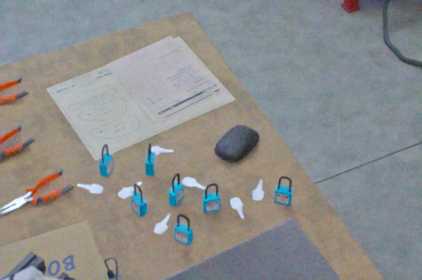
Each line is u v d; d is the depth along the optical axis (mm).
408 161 3230
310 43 3694
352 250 1902
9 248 1891
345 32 3748
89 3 3863
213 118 2180
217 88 2255
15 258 1873
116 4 3861
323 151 3259
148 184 2026
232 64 3593
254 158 2088
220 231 1933
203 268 1858
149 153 1989
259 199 1997
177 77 2283
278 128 3340
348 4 3824
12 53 3621
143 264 1869
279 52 3650
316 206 1987
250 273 1850
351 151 3262
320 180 3159
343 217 3042
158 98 2226
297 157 3236
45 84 2258
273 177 2046
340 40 3711
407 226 3018
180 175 2047
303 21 3797
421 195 3117
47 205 1978
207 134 2141
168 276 1848
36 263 1817
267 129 2156
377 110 3417
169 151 2097
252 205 1987
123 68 2304
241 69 3573
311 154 3248
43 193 2002
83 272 1851
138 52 2350
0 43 3665
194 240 1915
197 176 2045
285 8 3859
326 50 3664
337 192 3121
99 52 2349
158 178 2039
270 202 1993
